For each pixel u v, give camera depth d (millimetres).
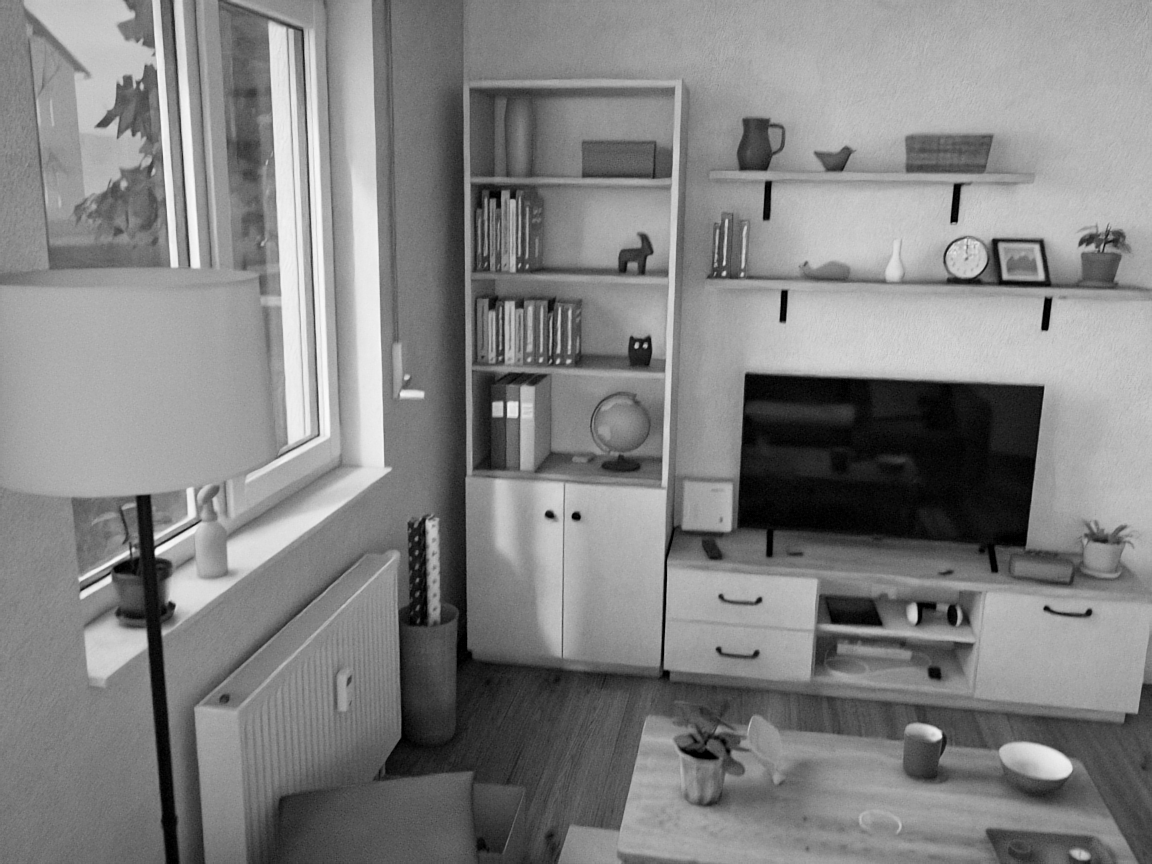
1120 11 3260
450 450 3747
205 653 2106
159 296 1290
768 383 3509
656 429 3781
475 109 3406
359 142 2880
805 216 3562
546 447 3774
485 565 3647
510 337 3516
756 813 2149
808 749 2401
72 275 1544
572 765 3101
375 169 2889
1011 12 3316
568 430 3842
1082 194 3392
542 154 3644
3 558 1518
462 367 3844
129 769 1863
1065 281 3457
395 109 3015
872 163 3487
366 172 2895
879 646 3675
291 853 1995
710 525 3746
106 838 1805
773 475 3573
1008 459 3420
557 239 3698
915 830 2099
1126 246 3222
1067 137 3364
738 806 2173
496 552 3629
